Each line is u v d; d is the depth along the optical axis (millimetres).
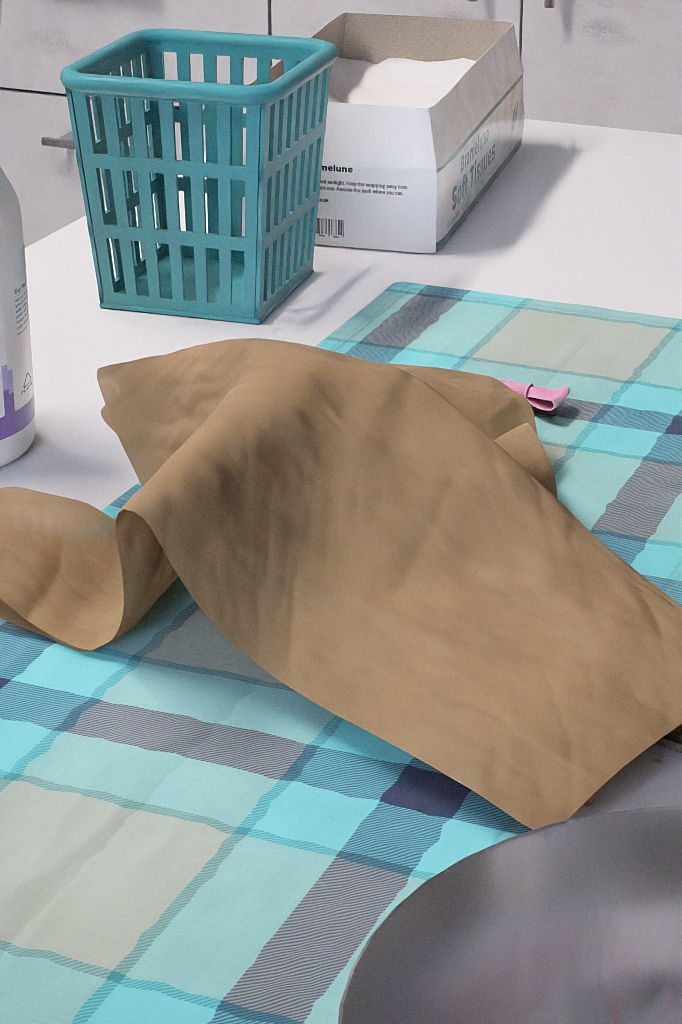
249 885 596
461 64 1297
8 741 667
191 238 1004
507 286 1065
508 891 492
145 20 2737
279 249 1023
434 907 477
